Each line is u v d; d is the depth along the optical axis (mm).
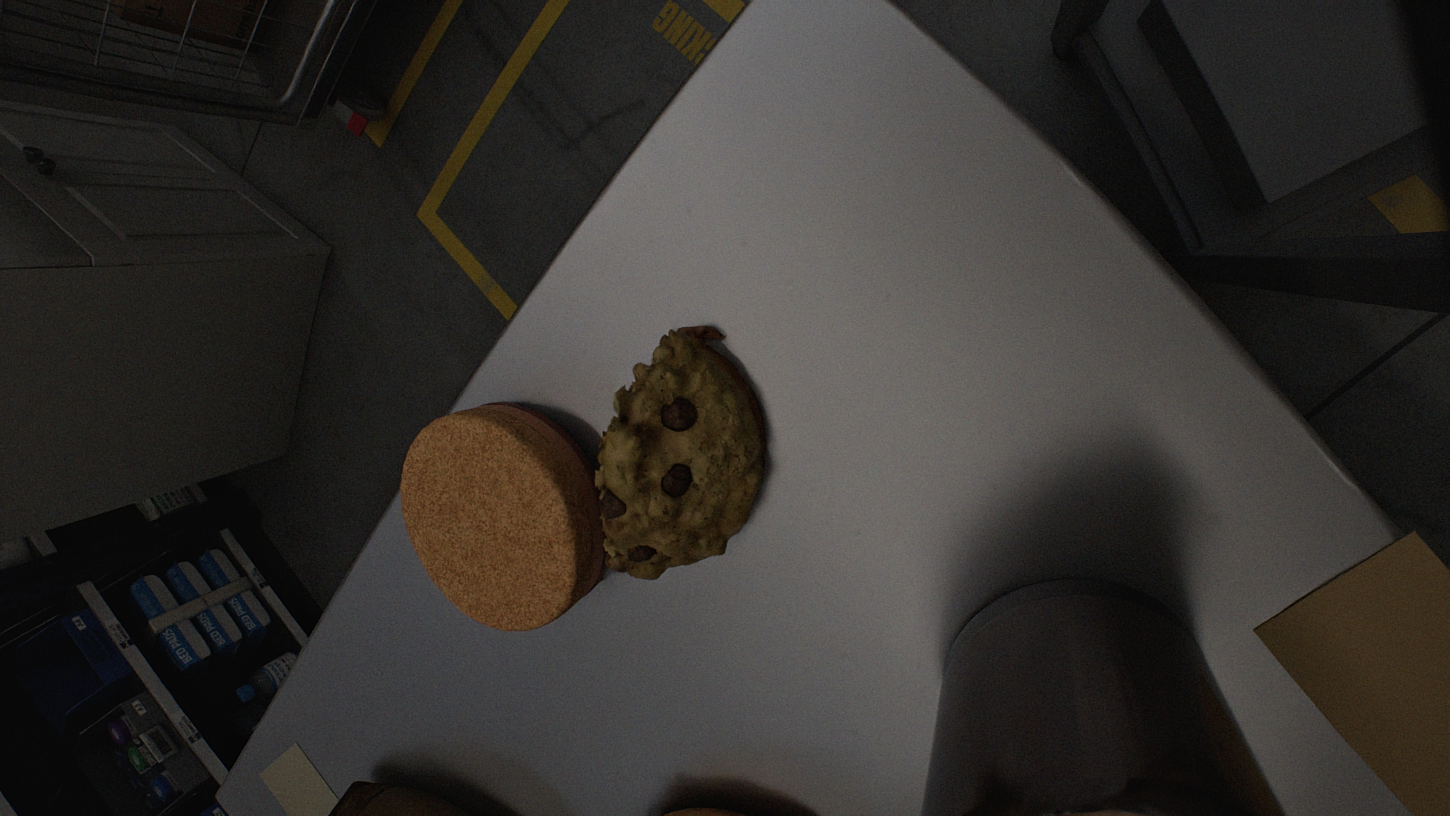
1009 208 164
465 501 218
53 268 931
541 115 1176
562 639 250
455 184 1276
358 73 1308
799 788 228
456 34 1202
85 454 1137
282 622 1636
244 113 1030
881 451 190
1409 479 817
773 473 203
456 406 243
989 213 166
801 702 219
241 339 1344
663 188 195
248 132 1472
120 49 1601
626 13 1077
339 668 315
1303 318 829
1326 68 576
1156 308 156
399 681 298
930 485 187
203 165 1471
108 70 820
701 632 226
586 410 222
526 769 279
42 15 1702
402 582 278
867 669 207
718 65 181
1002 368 173
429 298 1362
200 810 1365
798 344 192
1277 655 161
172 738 1284
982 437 179
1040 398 171
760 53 176
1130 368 162
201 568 1590
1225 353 152
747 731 230
